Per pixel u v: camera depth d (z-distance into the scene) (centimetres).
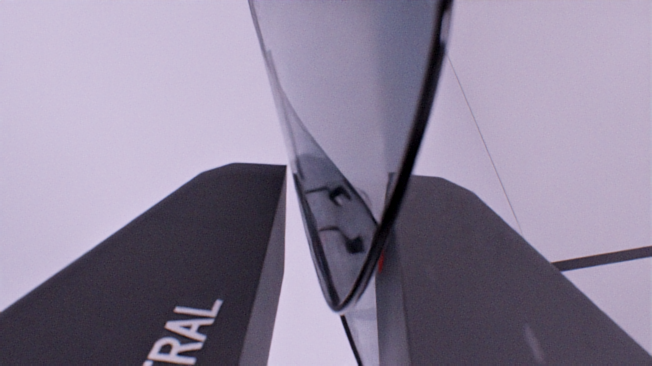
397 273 8.0
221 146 32.1
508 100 63.3
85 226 24.0
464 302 7.2
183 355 6.1
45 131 24.2
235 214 8.8
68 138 24.9
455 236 8.6
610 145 57.8
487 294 7.4
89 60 27.3
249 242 8.1
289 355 30.2
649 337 57.6
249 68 36.7
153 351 6.1
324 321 33.3
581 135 59.3
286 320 31.0
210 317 6.7
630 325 58.5
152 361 6.0
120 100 27.9
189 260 7.7
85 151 25.3
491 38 63.7
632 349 6.7
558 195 61.3
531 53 61.3
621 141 57.2
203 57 33.7
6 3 25.0
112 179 25.9
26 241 21.9
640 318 57.9
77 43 27.1
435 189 10.0
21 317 6.5
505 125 63.8
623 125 56.9
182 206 9.0
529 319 7.0
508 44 62.6
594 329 6.9
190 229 8.4
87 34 27.8
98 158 25.7
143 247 7.9
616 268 58.7
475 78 65.2
